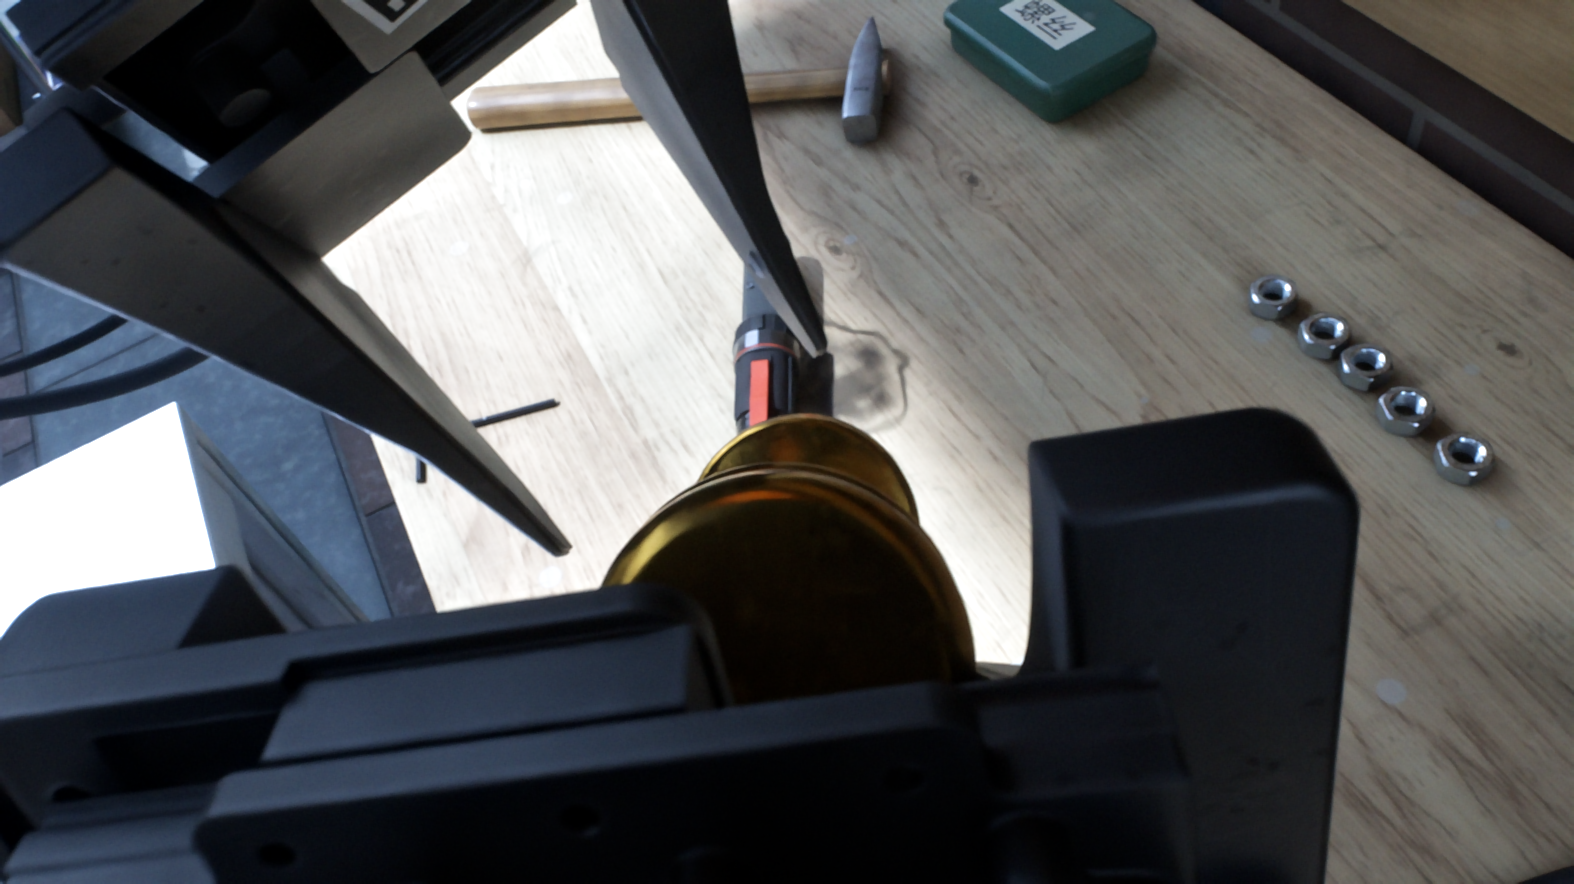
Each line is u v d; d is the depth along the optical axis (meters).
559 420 0.707
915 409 0.661
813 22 0.887
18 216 0.155
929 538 0.186
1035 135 0.770
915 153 0.782
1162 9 0.819
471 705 0.082
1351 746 0.512
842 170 0.786
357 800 0.075
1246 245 0.684
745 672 0.174
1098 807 0.075
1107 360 0.656
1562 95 0.588
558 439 0.699
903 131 0.797
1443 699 0.516
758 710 0.075
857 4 0.889
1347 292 0.651
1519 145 0.644
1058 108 0.763
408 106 0.224
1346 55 0.726
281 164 0.211
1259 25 0.783
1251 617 0.090
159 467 0.704
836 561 0.172
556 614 0.086
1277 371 0.630
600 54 0.915
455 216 0.836
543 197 0.829
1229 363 0.639
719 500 0.173
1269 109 0.744
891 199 0.762
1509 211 0.670
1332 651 0.091
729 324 0.726
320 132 0.211
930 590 0.171
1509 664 0.520
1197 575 0.087
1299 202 0.695
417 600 1.655
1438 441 0.589
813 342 0.243
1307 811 0.101
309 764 0.079
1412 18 0.649
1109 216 0.717
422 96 0.225
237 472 0.786
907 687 0.074
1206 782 0.099
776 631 0.173
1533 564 0.543
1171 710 0.077
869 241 0.744
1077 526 0.085
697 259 0.764
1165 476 0.086
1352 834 0.492
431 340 0.768
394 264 0.818
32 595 0.665
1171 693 0.094
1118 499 0.085
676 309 0.742
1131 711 0.077
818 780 0.074
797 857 0.078
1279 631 0.090
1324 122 0.728
